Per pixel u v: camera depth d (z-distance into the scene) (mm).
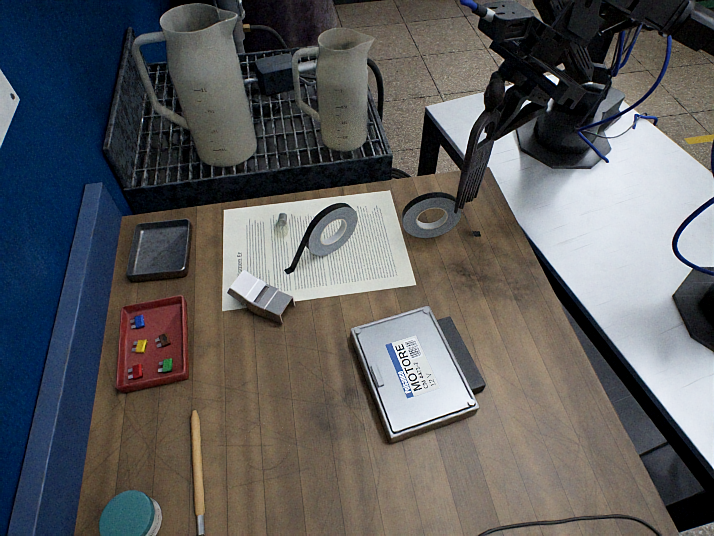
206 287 745
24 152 615
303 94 1242
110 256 759
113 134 890
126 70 1024
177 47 1683
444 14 3104
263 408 628
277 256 779
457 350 649
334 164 971
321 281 748
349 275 754
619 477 573
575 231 963
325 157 1094
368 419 618
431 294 732
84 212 733
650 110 2472
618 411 1207
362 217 828
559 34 570
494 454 590
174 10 1730
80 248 691
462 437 603
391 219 825
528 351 673
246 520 550
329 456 591
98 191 761
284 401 634
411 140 2348
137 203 958
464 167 660
